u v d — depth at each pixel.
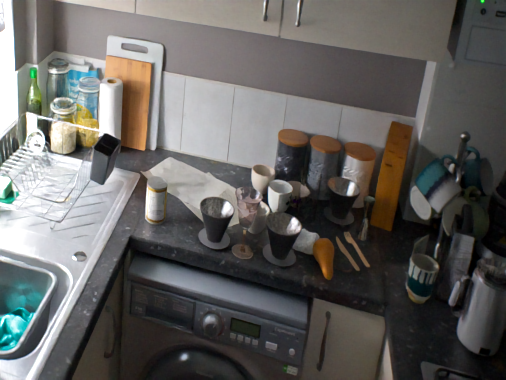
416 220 2.132
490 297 1.545
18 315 1.863
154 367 1.986
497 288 1.533
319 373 1.922
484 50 1.748
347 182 2.130
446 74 1.957
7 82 2.313
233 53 2.286
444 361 1.580
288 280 1.833
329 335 1.869
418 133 2.072
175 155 2.444
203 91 2.361
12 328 1.763
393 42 1.799
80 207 2.104
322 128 2.260
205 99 2.368
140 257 1.990
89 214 2.069
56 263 1.827
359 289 1.804
